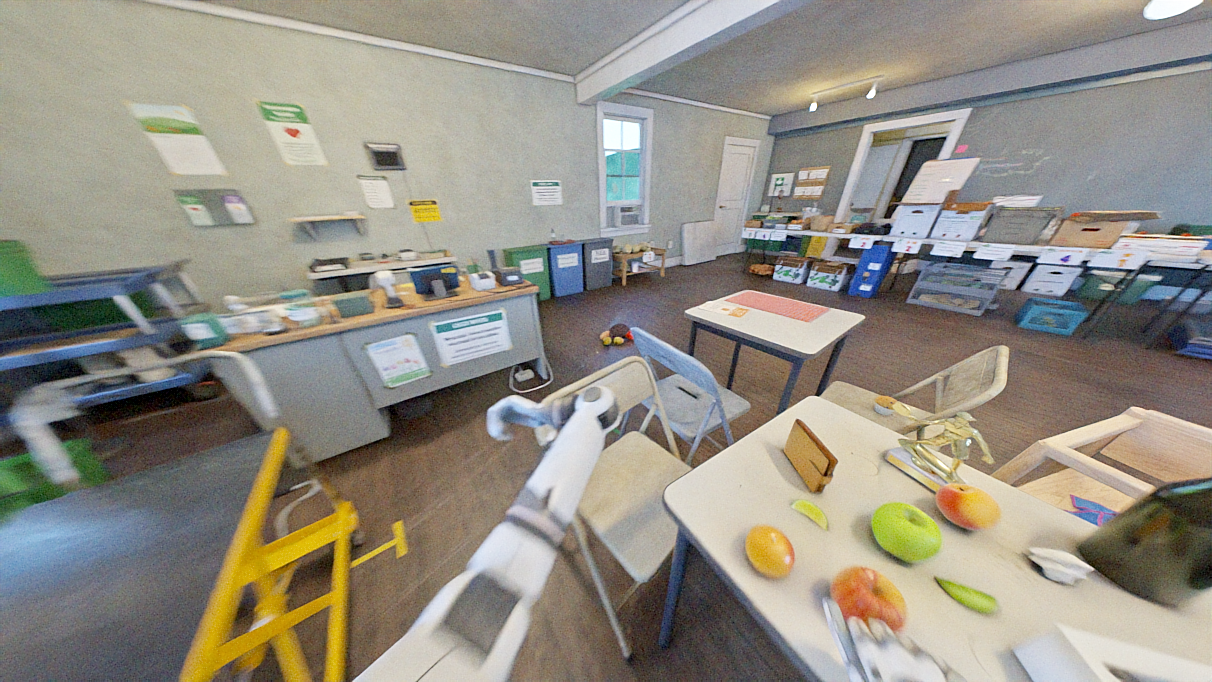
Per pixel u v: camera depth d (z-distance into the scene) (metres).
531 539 0.327
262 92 2.328
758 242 6.462
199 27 2.077
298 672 0.696
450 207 3.324
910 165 5.978
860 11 2.402
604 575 1.083
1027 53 3.286
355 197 2.857
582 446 0.416
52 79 1.868
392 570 1.118
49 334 1.938
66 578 0.555
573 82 3.540
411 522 1.284
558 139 3.690
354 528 1.183
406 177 3.012
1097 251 2.397
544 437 0.774
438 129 3.009
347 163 2.739
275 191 2.559
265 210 2.569
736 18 2.009
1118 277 3.255
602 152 4.055
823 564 0.457
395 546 1.196
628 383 0.967
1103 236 2.427
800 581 0.438
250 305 2.737
